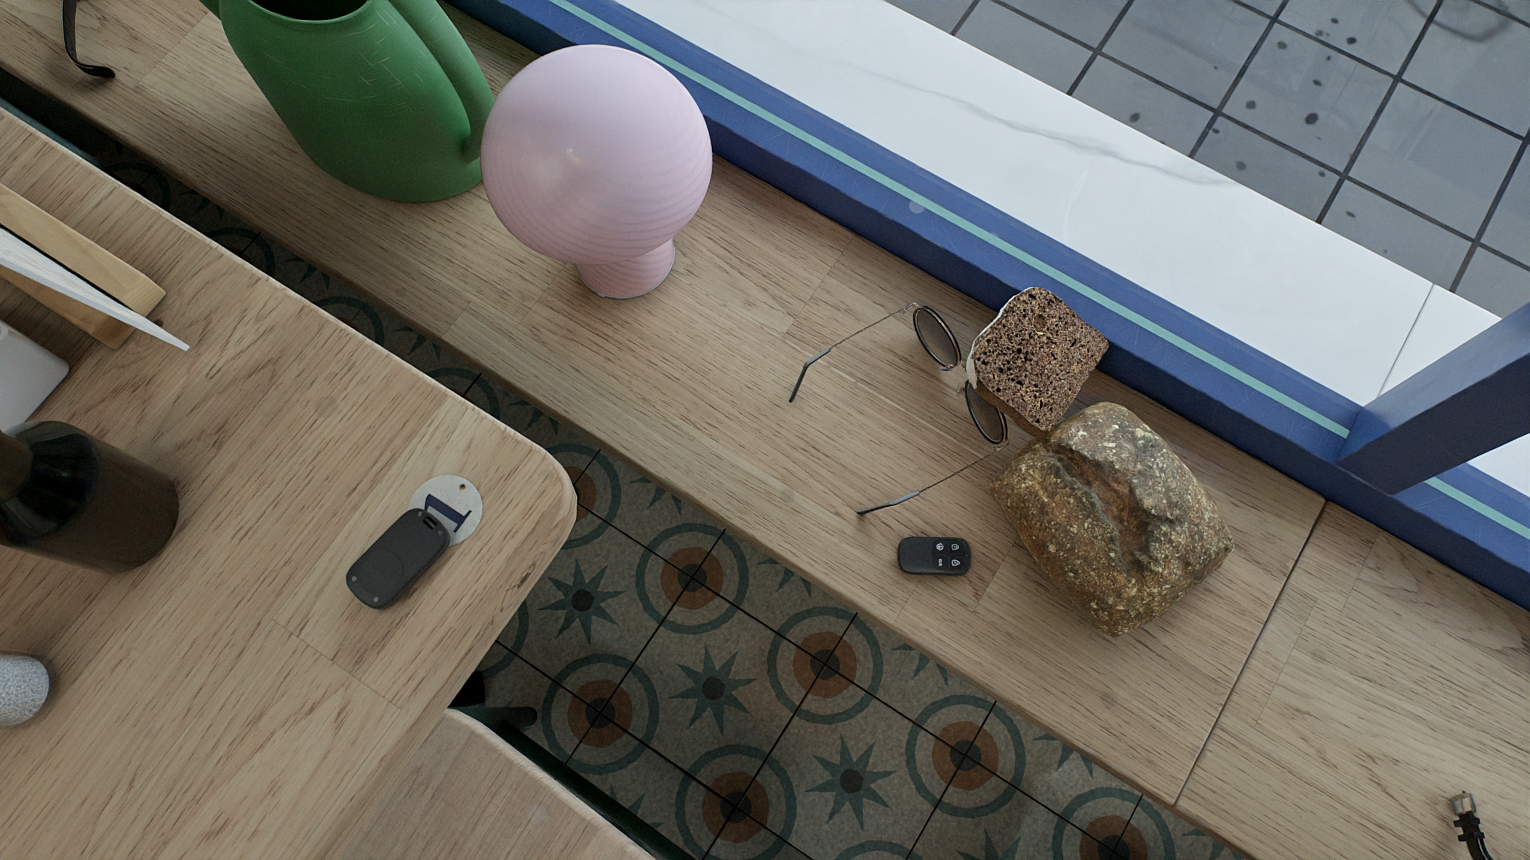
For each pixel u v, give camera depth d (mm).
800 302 921
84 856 529
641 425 885
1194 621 832
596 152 715
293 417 603
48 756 545
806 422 886
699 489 867
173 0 1026
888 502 829
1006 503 819
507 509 586
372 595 559
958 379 898
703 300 922
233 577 574
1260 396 839
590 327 914
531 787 814
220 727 549
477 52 1006
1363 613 833
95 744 546
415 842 801
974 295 918
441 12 750
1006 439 842
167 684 556
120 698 554
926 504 863
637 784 1250
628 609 1316
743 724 1272
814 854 1225
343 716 550
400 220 948
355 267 933
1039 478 799
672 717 1275
